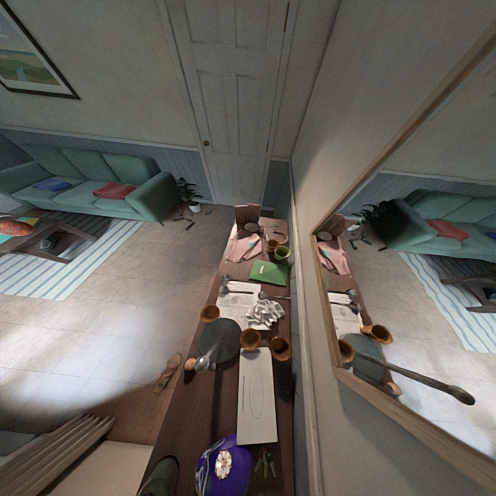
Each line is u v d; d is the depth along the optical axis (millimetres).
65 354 994
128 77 1080
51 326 1093
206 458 327
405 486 156
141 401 879
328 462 268
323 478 273
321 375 336
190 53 944
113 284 1340
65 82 1134
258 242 849
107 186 1563
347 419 244
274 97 1093
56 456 617
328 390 303
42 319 1118
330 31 816
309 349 410
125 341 1067
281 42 867
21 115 1410
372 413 204
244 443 340
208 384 445
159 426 822
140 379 941
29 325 1086
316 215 541
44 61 1046
